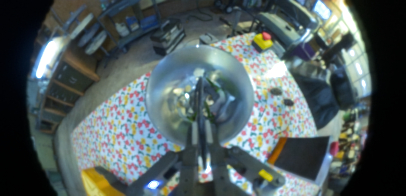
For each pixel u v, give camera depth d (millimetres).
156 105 213
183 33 1350
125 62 1304
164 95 254
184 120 273
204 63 277
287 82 311
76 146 210
